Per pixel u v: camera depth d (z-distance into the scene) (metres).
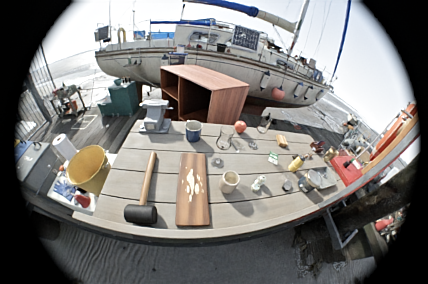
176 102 1.752
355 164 0.779
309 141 0.835
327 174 0.587
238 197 0.425
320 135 2.948
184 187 0.400
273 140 0.734
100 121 1.692
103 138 1.447
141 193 0.329
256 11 2.056
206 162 0.517
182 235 0.234
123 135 1.585
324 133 3.159
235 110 1.247
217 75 1.191
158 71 2.183
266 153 0.630
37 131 0.950
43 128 1.127
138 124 0.610
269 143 0.701
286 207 0.414
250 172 0.519
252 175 0.510
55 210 0.394
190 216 0.332
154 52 1.813
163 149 0.522
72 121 1.513
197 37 2.010
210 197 0.408
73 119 1.558
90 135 1.414
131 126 1.761
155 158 0.460
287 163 0.602
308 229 1.614
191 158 0.498
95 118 1.721
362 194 1.499
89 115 1.747
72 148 0.572
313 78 2.518
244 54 2.334
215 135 0.658
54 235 0.636
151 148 0.512
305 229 1.687
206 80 0.970
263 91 2.739
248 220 0.364
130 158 0.447
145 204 0.313
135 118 1.929
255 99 3.111
